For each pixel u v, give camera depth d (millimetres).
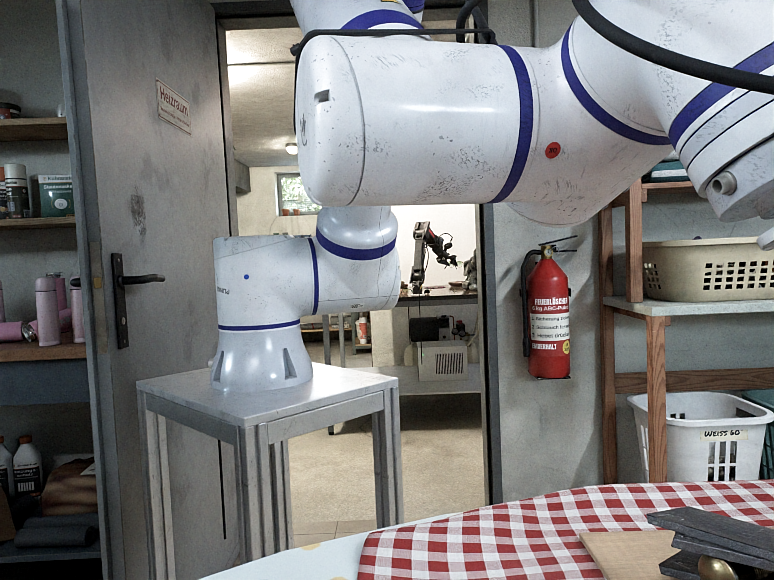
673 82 276
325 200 345
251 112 4400
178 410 1066
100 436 1230
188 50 1818
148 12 1519
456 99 326
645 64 292
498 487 2286
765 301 1811
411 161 330
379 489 1126
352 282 1112
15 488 2148
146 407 1176
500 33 2174
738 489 475
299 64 356
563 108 343
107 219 1241
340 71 311
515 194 375
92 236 1210
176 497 1559
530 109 339
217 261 1095
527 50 359
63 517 1902
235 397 1022
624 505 457
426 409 3943
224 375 1077
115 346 1252
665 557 381
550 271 2094
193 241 1778
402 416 3803
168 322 1552
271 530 928
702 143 269
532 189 372
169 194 1600
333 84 308
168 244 1576
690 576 326
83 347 1702
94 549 1791
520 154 346
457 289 3812
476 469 2851
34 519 1898
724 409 2135
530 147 346
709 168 270
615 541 403
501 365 2262
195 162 1832
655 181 1939
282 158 6557
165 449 1207
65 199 2093
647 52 230
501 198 377
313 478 2829
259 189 7141
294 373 1102
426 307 4879
